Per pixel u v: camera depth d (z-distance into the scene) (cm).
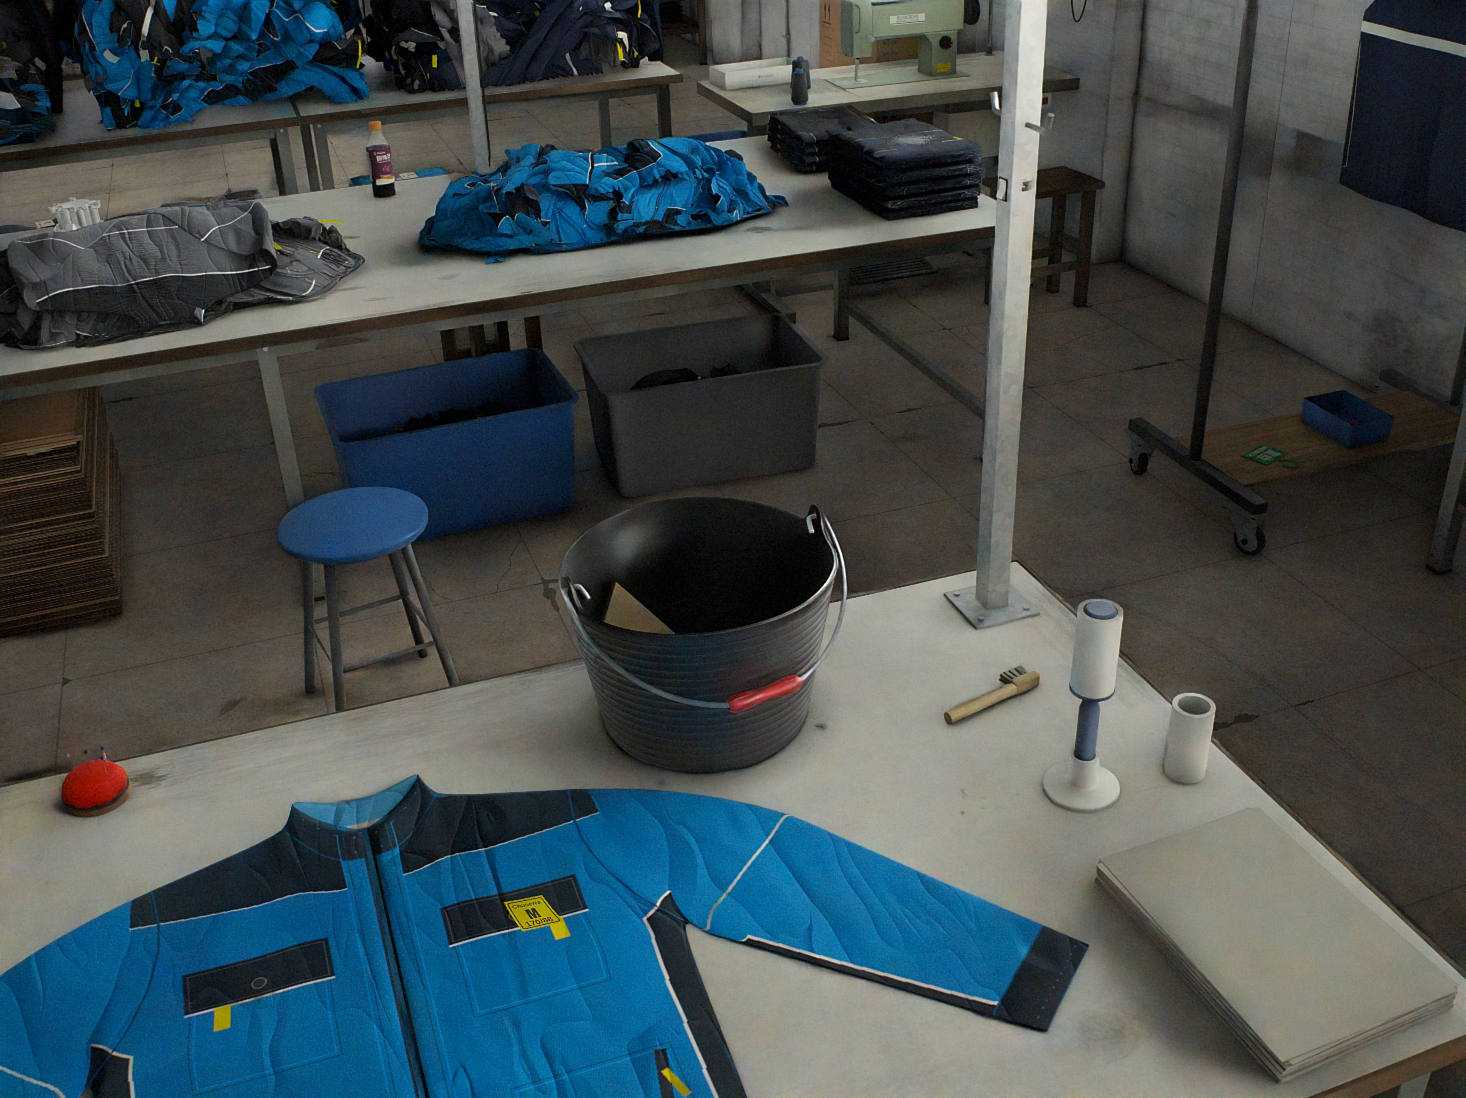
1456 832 261.1
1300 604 331.2
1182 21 485.0
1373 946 140.3
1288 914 144.6
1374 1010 133.2
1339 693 300.3
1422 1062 132.3
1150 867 151.5
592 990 142.5
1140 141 521.7
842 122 415.0
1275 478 356.8
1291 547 354.3
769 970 144.8
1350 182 373.2
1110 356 465.3
